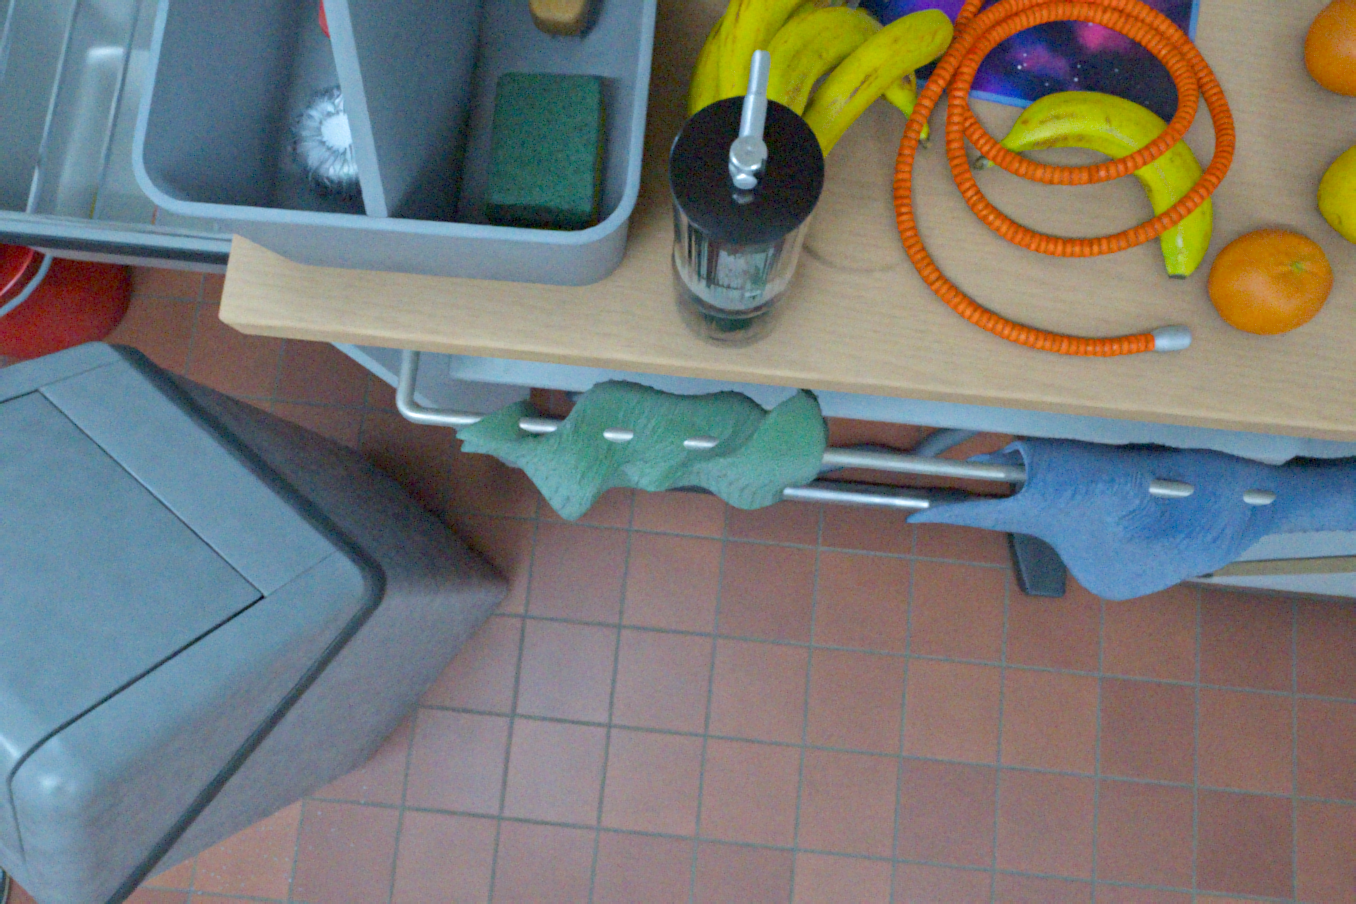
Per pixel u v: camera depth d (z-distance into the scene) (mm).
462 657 1423
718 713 1410
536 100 556
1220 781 1393
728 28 512
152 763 648
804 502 1458
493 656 1423
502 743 1404
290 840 1383
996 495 1459
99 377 797
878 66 511
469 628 1349
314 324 573
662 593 1437
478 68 595
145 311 1507
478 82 593
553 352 572
